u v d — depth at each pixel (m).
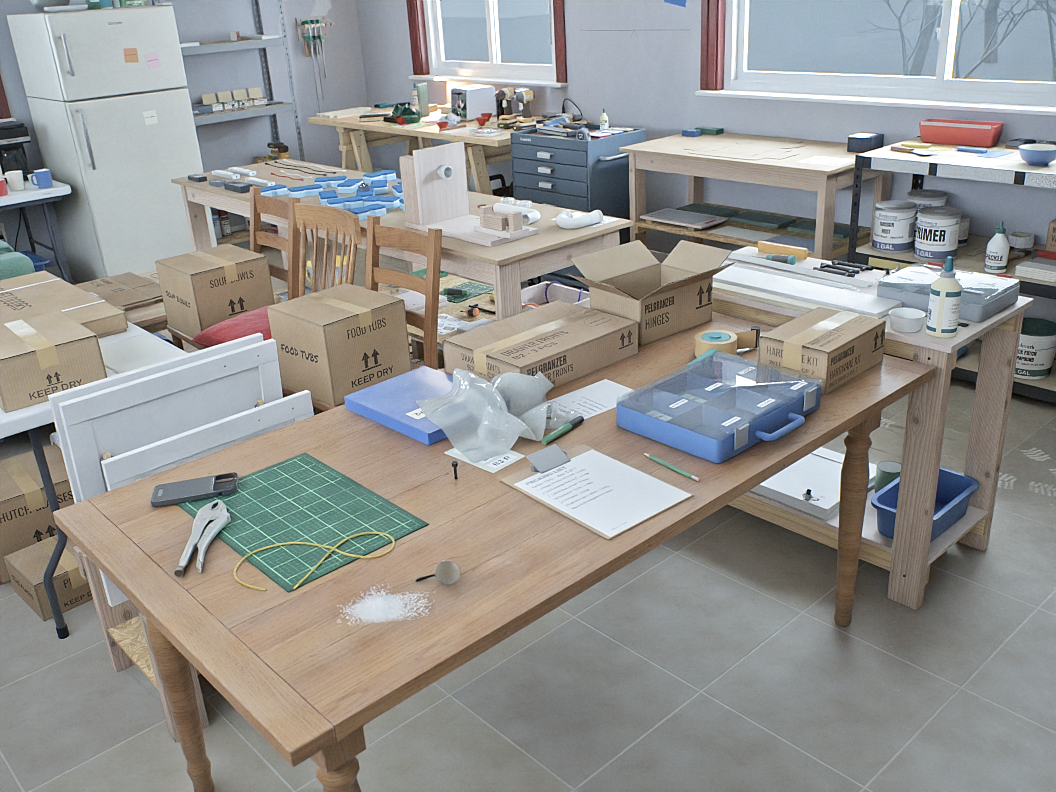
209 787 2.244
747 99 5.084
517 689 2.538
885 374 2.376
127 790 2.293
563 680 2.560
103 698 2.599
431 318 3.320
